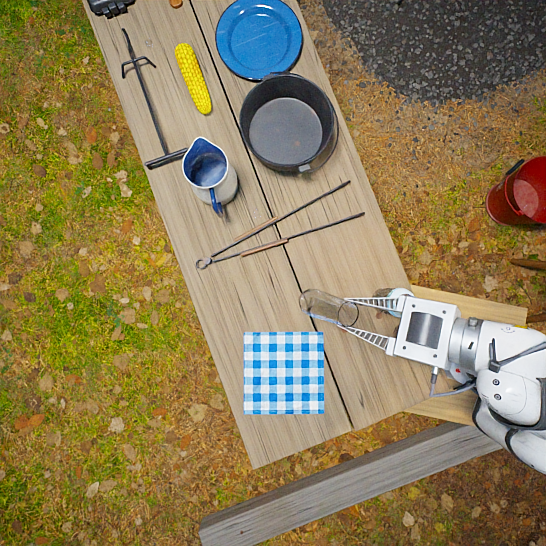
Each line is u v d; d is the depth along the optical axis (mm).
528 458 611
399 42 1761
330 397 886
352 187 921
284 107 894
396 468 1543
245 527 1525
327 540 1604
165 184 920
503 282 1683
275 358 891
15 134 1724
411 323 544
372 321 899
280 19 940
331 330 897
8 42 1753
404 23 1767
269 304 901
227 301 901
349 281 905
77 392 1644
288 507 1531
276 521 1527
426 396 887
